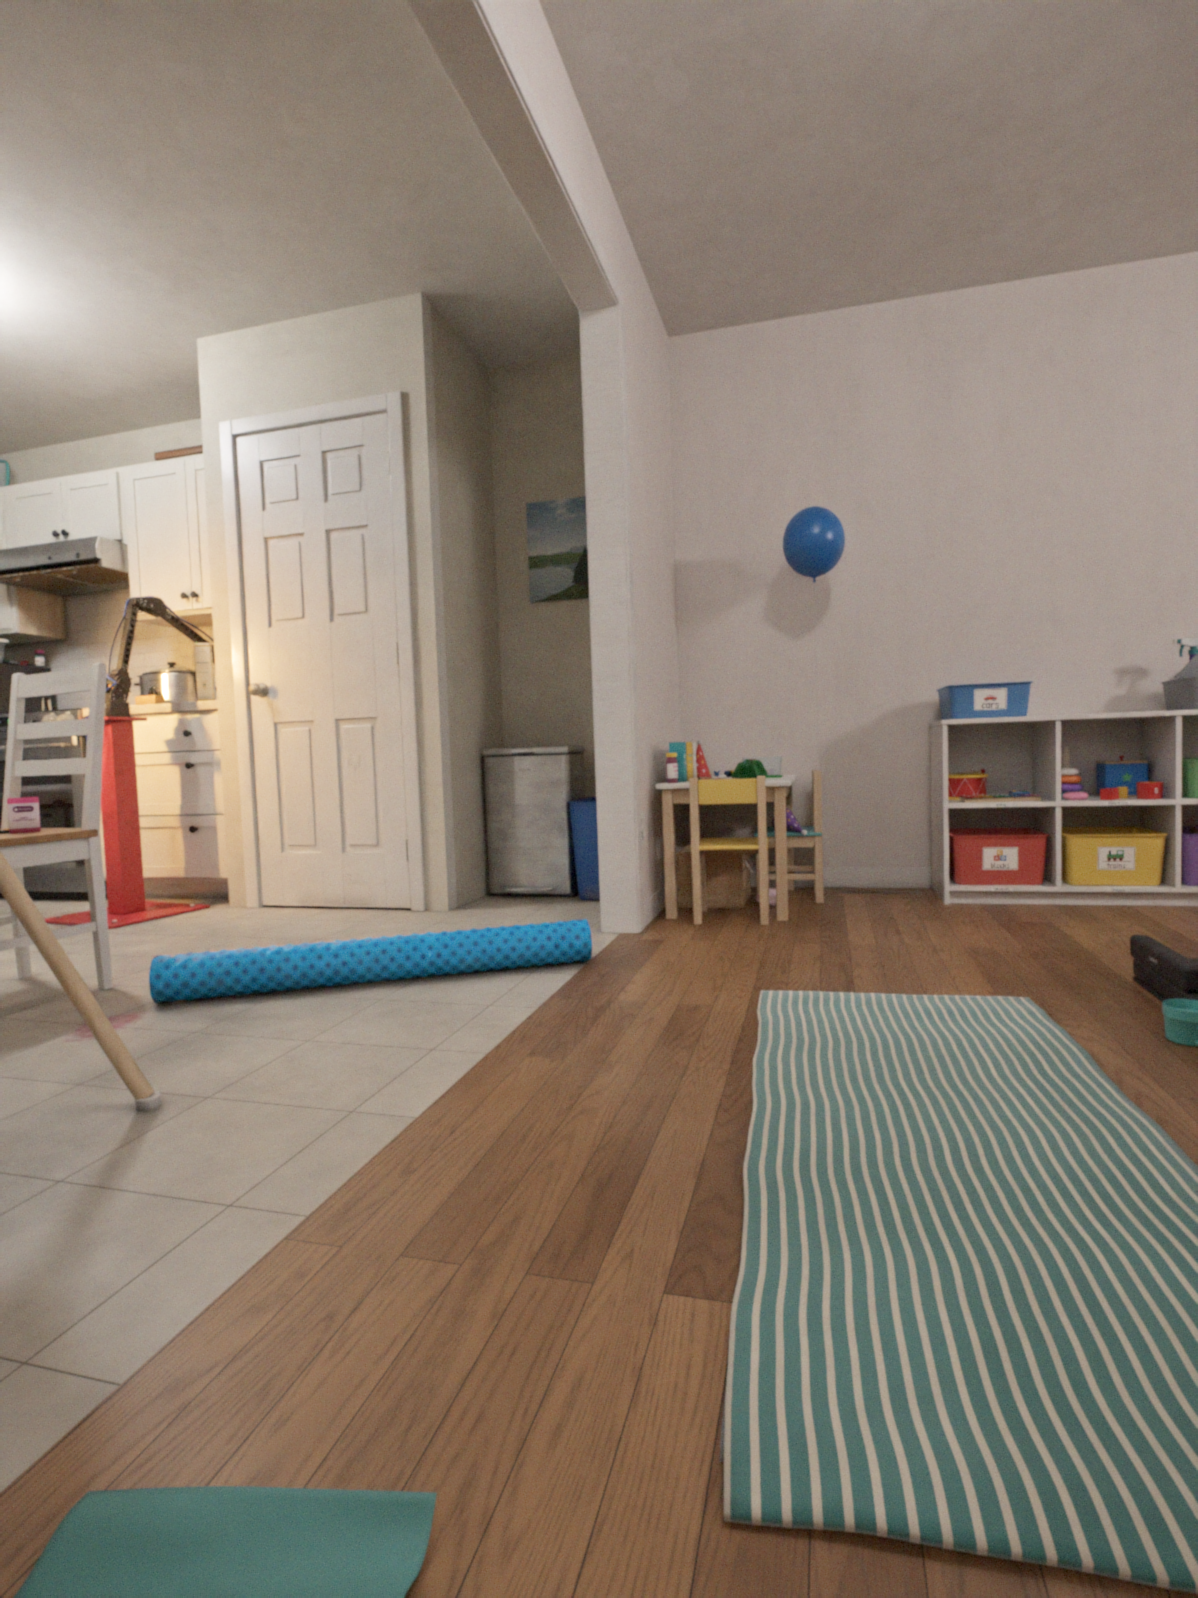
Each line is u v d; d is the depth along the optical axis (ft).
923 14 6.567
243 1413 2.479
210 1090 5.013
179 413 13.569
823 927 9.005
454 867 10.969
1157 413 10.161
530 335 11.492
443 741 10.723
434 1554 2.013
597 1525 2.078
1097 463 10.371
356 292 10.270
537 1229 3.418
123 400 13.002
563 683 12.416
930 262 10.035
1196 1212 3.271
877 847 11.377
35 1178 3.974
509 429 12.383
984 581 10.806
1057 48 6.925
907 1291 2.898
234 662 11.329
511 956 7.496
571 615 12.315
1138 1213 3.303
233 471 11.146
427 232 9.146
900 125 7.771
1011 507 10.664
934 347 10.779
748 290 10.541
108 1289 3.099
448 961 7.358
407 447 10.503
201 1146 4.268
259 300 10.358
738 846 9.244
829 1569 1.941
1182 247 9.841
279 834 11.376
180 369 12.070
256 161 7.948
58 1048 5.863
